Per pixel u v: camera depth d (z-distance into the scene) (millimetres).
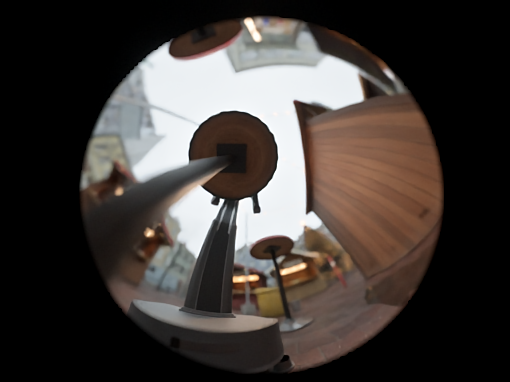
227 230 647
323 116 939
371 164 584
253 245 1118
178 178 106
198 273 308
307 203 2439
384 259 424
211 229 586
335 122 818
